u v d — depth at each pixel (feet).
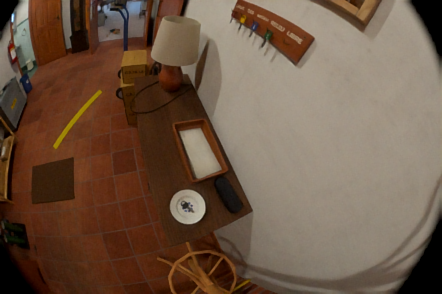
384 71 0.374
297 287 1.050
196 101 2.594
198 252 1.782
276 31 0.955
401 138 0.345
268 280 1.618
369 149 0.572
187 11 2.503
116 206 3.262
